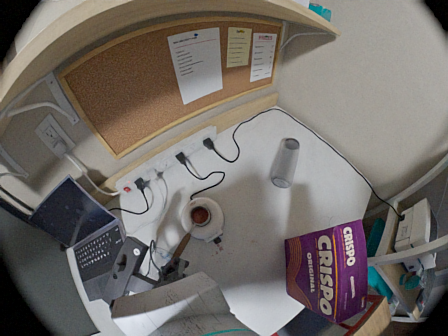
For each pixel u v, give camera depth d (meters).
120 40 0.146
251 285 0.258
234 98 0.483
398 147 0.265
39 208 0.112
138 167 0.373
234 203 0.386
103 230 0.289
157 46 0.211
